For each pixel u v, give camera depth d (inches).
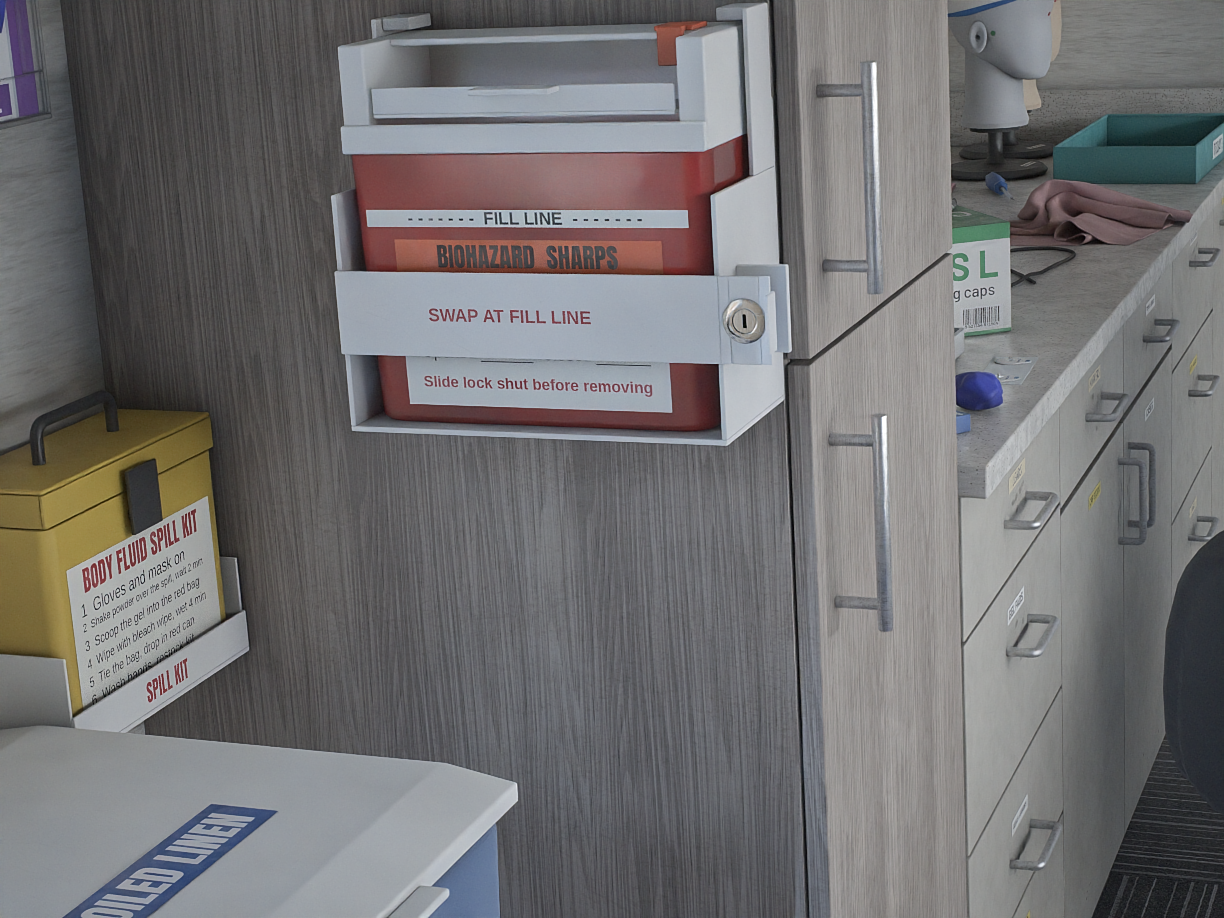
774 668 70.12
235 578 75.75
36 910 55.13
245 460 74.87
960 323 108.43
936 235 80.99
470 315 64.44
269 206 72.17
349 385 66.62
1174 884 132.38
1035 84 163.37
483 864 60.42
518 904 75.54
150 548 71.28
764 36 64.57
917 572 80.33
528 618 72.68
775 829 71.51
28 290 71.99
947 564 84.51
